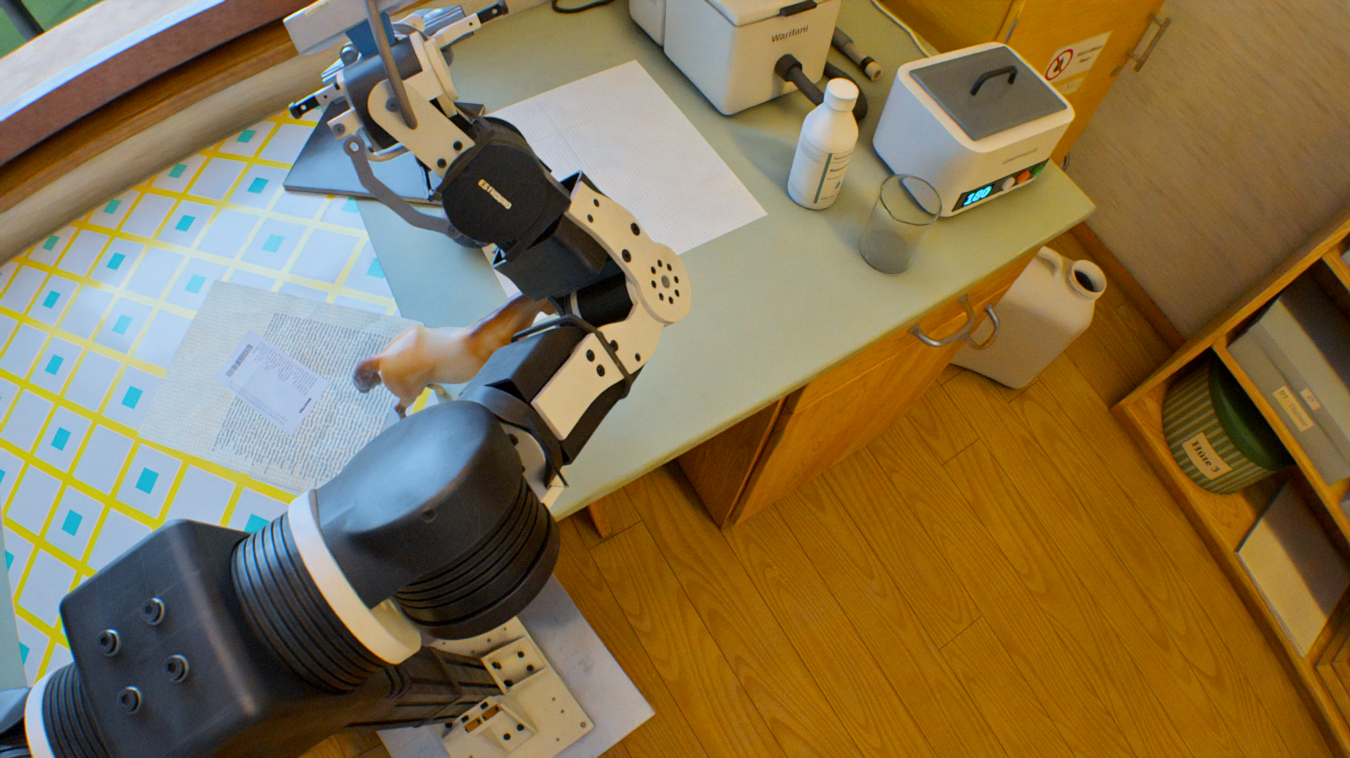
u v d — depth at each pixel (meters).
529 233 0.418
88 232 0.758
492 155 0.381
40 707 0.245
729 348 0.714
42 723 0.240
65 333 0.688
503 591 0.329
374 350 0.695
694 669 1.390
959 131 0.704
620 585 1.465
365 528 0.293
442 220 0.406
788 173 0.828
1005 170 0.758
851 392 0.980
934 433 1.655
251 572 0.288
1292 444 1.173
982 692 1.373
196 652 0.250
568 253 0.429
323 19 0.356
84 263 0.735
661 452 0.661
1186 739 1.305
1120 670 1.389
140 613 0.250
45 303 0.706
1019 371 1.613
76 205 0.779
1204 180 1.486
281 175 0.803
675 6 0.816
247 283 0.728
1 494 0.590
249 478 0.625
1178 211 1.601
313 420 0.656
